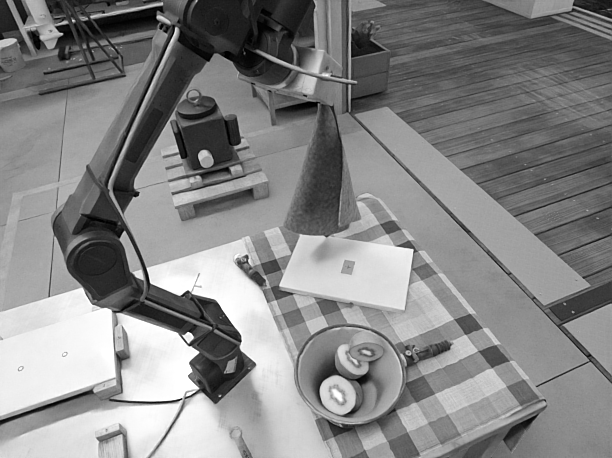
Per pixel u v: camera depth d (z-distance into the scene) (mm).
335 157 756
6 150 2926
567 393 1444
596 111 2770
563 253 1912
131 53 4120
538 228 2028
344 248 970
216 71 3641
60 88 3576
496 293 1771
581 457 1294
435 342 796
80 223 446
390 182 2361
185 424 718
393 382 666
